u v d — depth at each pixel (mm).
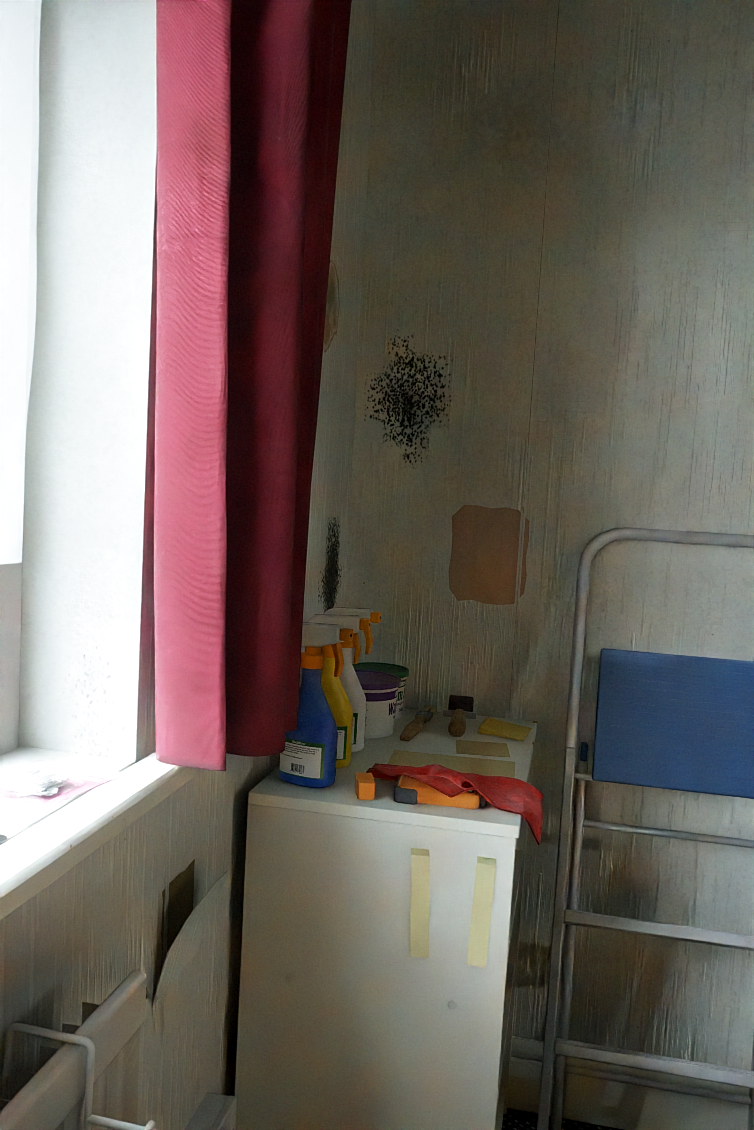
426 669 1810
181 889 1119
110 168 927
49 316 952
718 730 1643
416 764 1430
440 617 1797
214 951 1249
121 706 969
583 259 1693
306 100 865
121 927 968
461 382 1755
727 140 1630
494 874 1206
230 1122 1236
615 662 1697
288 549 904
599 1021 1795
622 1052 1596
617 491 1712
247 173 861
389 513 1802
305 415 977
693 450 1680
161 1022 1089
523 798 1295
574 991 1800
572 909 1708
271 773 1355
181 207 824
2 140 893
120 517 953
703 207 1646
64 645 977
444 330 1754
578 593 1703
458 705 1732
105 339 942
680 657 1678
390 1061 1257
